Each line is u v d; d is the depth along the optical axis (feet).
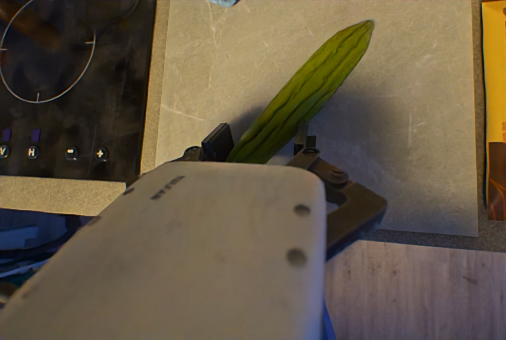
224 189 0.262
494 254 2.961
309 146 0.426
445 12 0.553
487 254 2.975
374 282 3.187
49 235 4.263
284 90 0.489
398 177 0.537
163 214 0.233
